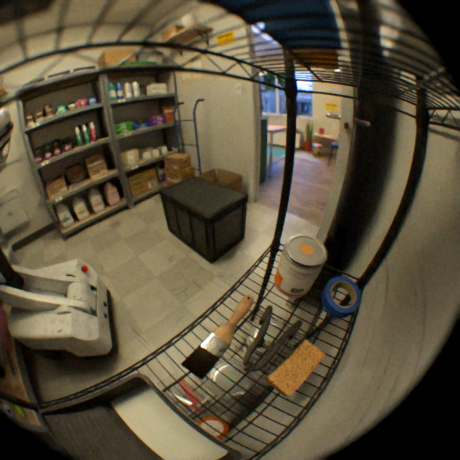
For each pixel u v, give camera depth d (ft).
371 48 1.219
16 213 4.467
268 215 5.592
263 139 6.786
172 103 7.144
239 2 0.182
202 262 4.210
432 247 0.235
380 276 0.768
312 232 4.549
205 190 4.502
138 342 2.488
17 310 1.690
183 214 4.269
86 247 4.967
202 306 3.157
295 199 6.265
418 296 0.221
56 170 5.517
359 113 2.485
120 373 0.727
